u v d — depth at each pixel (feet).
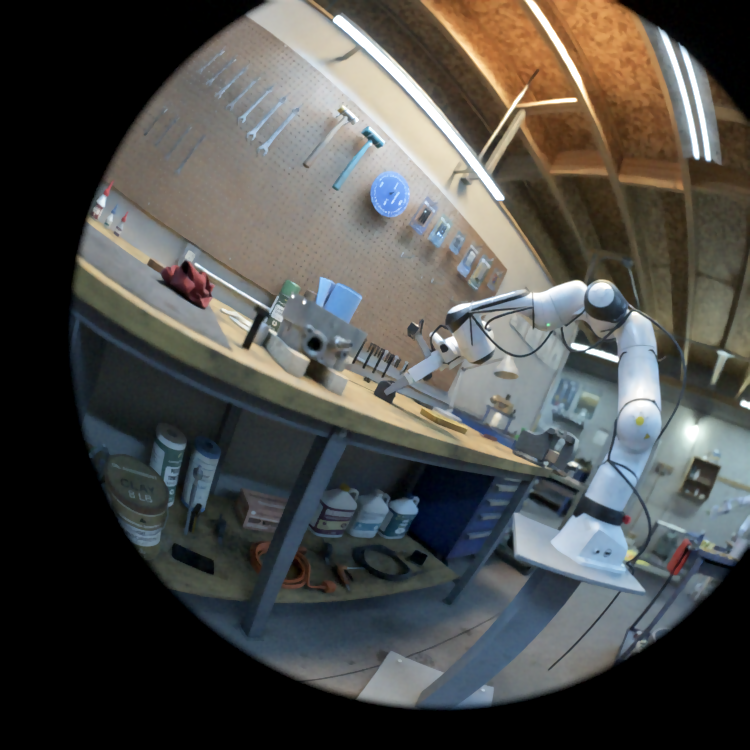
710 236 7.715
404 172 4.642
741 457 11.710
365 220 4.443
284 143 3.321
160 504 1.676
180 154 2.435
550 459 4.514
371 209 4.458
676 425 15.288
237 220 3.236
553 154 8.428
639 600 6.091
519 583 6.183
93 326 0.935
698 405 14.833
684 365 2.184
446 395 6.614
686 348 12.452
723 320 10.762
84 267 0.762
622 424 2.087
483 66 5.877
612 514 2.018
